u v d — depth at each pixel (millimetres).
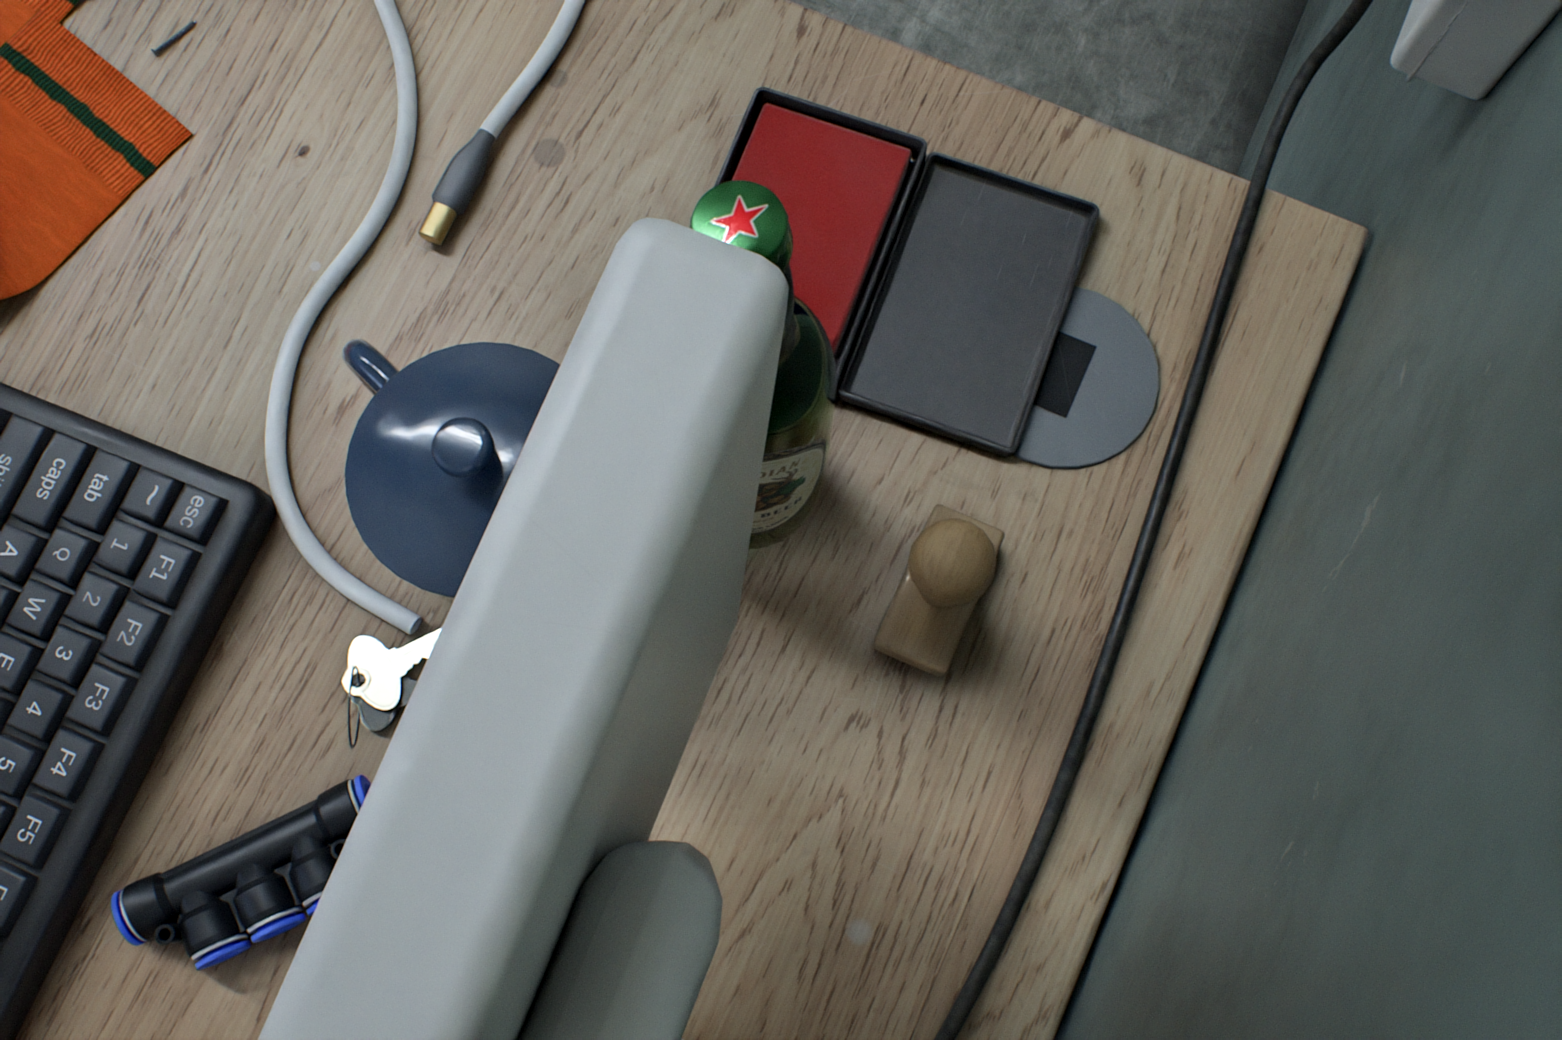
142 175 599
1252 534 580
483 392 473
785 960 525
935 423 563
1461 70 494
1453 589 329
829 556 560
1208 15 1432
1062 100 1411
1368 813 321
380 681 544
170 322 585
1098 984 504
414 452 468
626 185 597
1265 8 1433
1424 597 346
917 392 572
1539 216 385
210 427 574
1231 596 568
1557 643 264
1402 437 425
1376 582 390
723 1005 522
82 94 607
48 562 538
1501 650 288
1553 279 352
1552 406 317
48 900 513
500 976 158
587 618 164
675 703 280
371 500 470
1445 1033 241
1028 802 538
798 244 575
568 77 609
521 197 596
